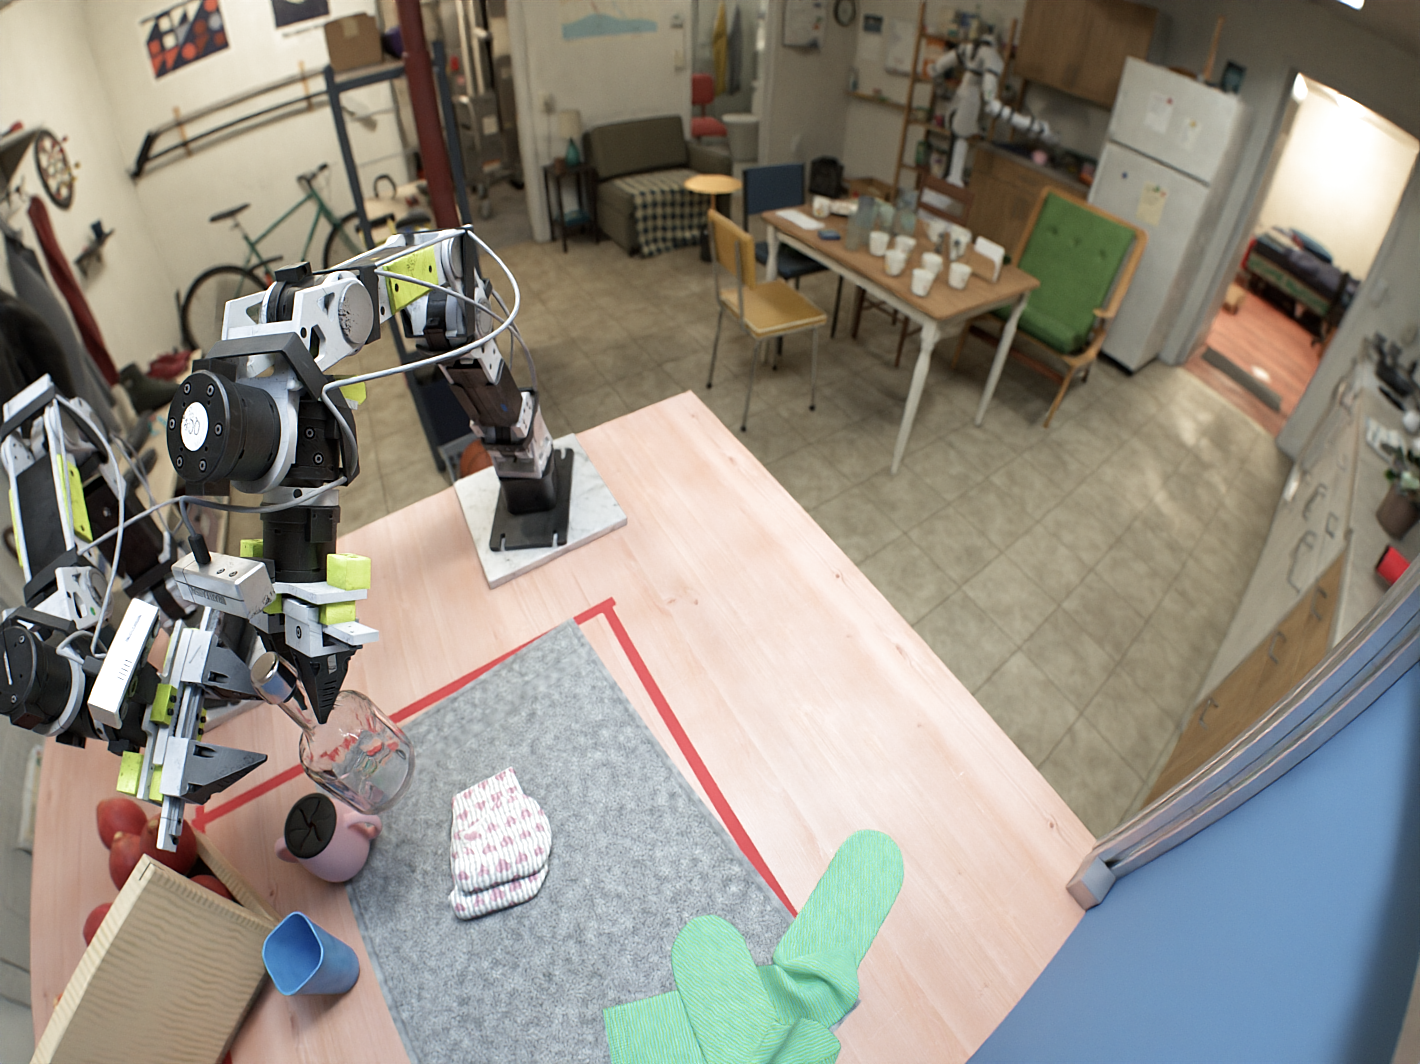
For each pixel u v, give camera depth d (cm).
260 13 214.3
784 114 466.1
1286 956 17.8
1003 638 186.3
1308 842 23.0
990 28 334.3
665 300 344.4
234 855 52.0
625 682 72.1
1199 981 23.6
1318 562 113.8
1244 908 25.0
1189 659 178.6
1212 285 292.0
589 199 407.8
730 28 524.5
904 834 59.7
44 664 24.8
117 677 27.9
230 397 25.9
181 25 188.2
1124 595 199.2
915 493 233.8
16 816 67.2
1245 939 22.5
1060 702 169.3
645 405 269.0
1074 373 256.7
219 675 36.6
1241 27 202.5
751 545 88.2
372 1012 44.3
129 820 47.1
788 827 60.4
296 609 32.9
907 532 218.8
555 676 71.7
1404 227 166.0
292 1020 41.9
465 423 234.4
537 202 394.0
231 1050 38.0
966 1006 47.2
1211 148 213.5
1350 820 20.0
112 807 46.2
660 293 351.2
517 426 72.8
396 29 144.0
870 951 51.5
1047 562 210.0
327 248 292.7
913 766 65.1
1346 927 14.9
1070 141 336.2
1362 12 122.8
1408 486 91.1
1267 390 330.7
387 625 75.8
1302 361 385.5
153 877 30.2
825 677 73.3
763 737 67.6
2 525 94.2
